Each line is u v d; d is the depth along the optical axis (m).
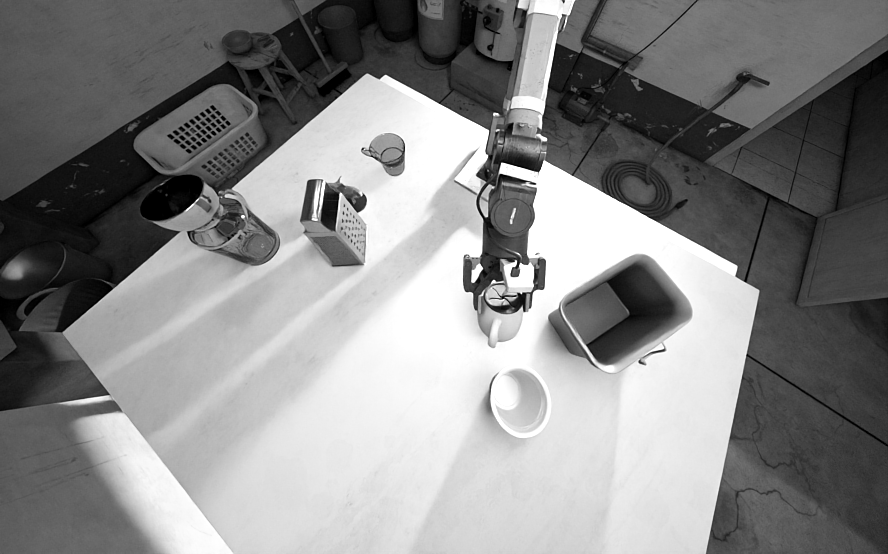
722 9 1.314
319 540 0.471
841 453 1.217
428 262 0.674
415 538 0.473
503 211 0.392
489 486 0.503
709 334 0.614
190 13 1.491
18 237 1.298
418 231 0.707
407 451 0.522
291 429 0.534
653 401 0.560
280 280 0.651
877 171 1.638
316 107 2.020
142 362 0.578
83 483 0.711
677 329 0.487
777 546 1.093
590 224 0.721
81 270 1.350
